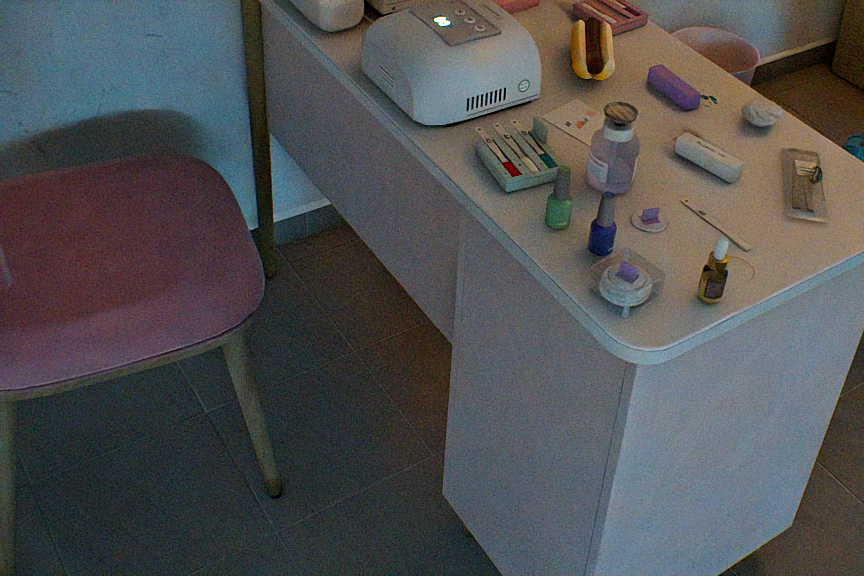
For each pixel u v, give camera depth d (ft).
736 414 4.580
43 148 6.233
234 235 5.398
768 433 4.907
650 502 4.513
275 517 5.841
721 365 4.246
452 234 4.992
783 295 4.067
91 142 6.400
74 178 5.597
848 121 9.944
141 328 4.829
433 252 5.215
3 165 6.138
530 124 4.810
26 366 4.611
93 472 5.957
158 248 5.234
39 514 5.707
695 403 4.282
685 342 3.786
